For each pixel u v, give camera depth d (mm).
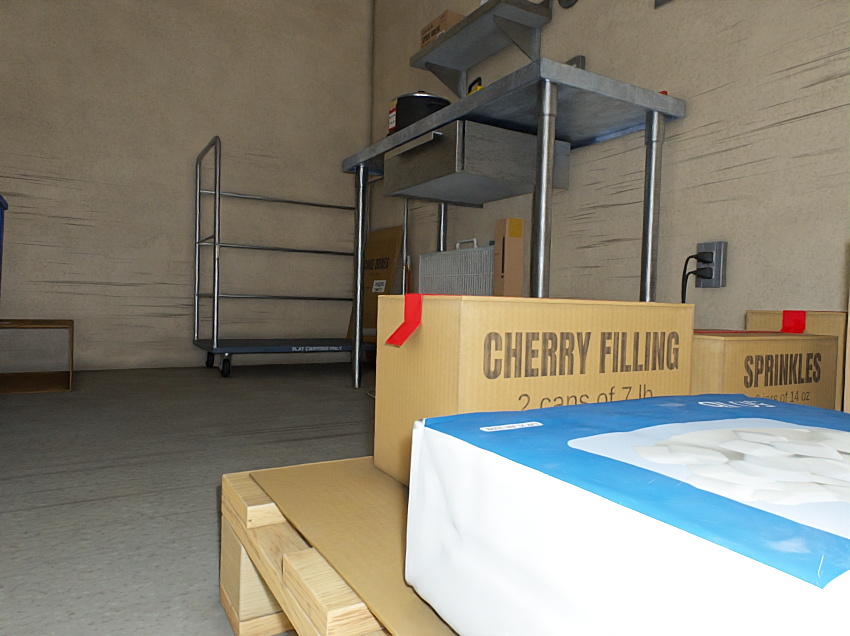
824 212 1270
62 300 2566
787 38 1342
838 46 1253
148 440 1388
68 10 2539
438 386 567
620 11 1756
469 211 2429
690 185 1546
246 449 1327
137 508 947
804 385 830
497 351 557
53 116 2525
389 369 659
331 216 3176
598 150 1822
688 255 1548
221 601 658
